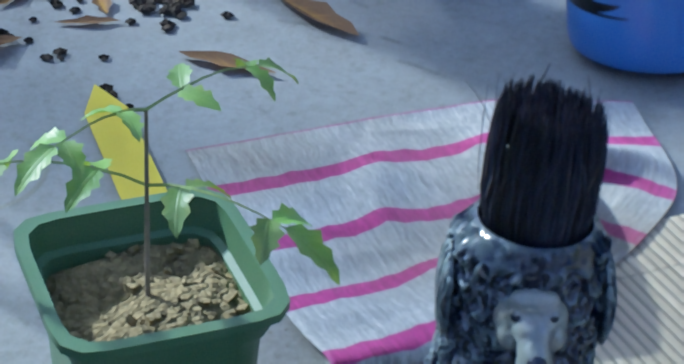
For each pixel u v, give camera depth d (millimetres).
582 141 403
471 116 683
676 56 697
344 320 564
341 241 610
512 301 418
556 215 410
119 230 521
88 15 765
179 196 466
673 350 552
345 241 610
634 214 618
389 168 647
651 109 692
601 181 413
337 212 626
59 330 466
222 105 699
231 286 502
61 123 688
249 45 744
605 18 701
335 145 667
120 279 507
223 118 690
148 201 480
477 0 779
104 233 520
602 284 426
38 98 705
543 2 776
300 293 583
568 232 415
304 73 721
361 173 645
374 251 604
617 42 702
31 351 560
